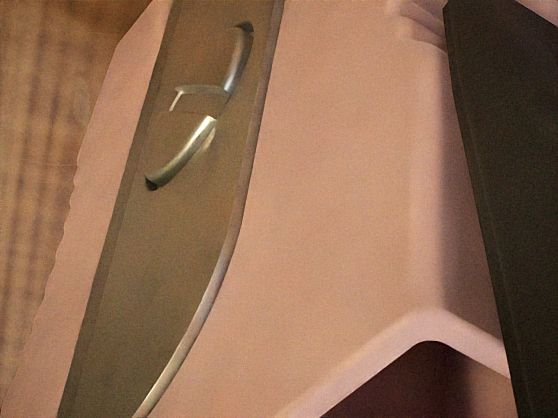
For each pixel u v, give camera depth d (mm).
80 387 106
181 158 114
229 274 92
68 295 129
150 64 153
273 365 77
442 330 66
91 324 114
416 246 69
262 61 110
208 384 84
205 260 95
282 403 73
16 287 219
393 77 84
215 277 92
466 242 71
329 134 89
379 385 160
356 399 156
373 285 71
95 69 185
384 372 162
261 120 105
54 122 193
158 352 94
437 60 82
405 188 74
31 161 198
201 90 120
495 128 68
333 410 153
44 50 183
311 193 86
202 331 91
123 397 95
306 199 86
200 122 113
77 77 186
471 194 74
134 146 136
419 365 167
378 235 74
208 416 82
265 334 81
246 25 122
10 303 222
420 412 162
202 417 82
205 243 97
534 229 58
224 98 114
